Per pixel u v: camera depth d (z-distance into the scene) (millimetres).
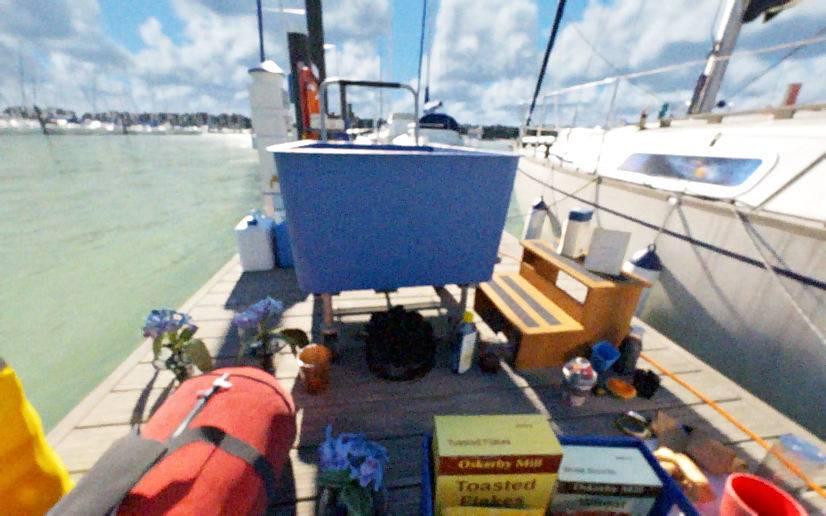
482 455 461
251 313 895
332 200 740
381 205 769
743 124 1798
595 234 1013
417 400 912
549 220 2684
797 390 1096
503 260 1997
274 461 600
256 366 1026
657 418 851
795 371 1091
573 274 1019
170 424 564
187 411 586
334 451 513
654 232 1571
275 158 695
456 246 860
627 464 525
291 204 730
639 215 1656
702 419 879
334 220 762
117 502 397
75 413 836
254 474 542
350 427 821
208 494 470
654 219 1568
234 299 1431
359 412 866
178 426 555
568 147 3184
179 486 461
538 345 1016
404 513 637
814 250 1010
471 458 463
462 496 497
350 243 796
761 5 2129
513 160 786
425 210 797
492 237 870
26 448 521
